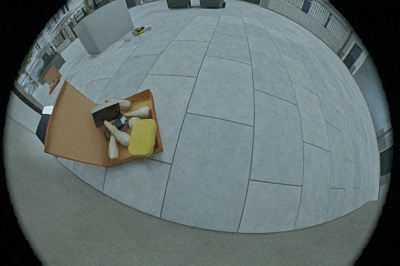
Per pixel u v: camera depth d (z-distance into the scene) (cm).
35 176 16.1
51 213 12.0
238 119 67.9
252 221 52.7
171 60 84.0
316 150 61.9
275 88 75.4
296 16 195.8
